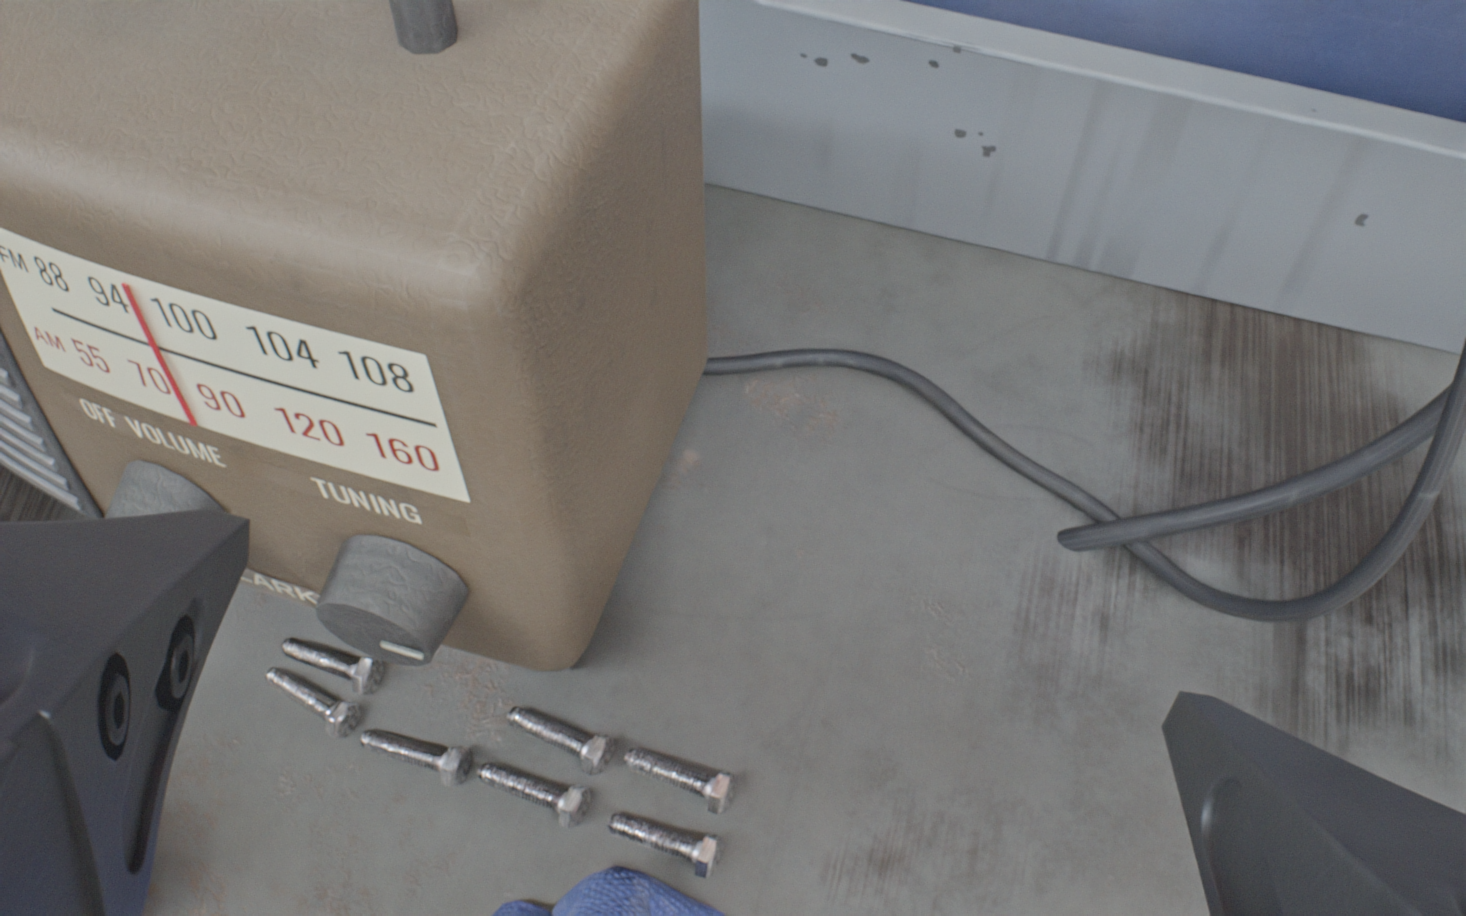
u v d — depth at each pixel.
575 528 0.282
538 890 0.292
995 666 0.346
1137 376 0.423
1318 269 0.429
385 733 0.314
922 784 0.322
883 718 0.333
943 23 0.398
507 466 0.243
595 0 0.256
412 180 0.216
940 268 0.447
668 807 0.311
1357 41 0.403
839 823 0.313
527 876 0.294
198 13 0.241
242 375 0.236
